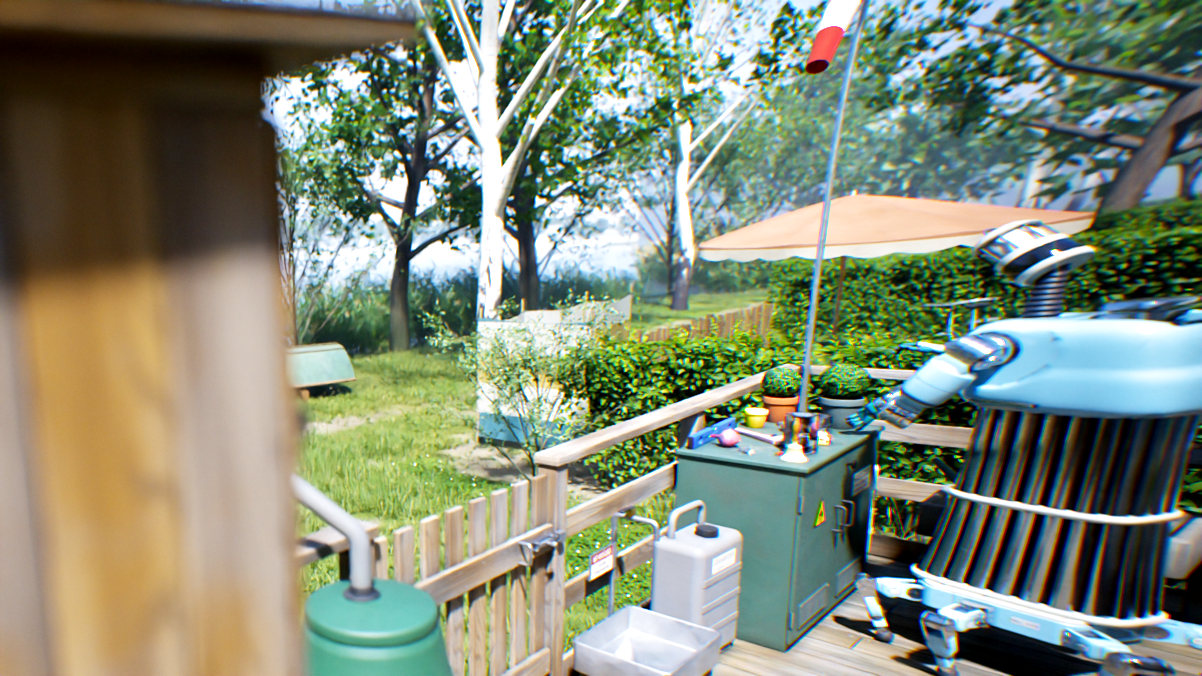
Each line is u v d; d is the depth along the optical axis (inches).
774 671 121.95
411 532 91.86
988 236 116.85
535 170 632.94
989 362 112.18
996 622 119.10
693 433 137.00
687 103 625.96
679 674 106.81
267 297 24.39
